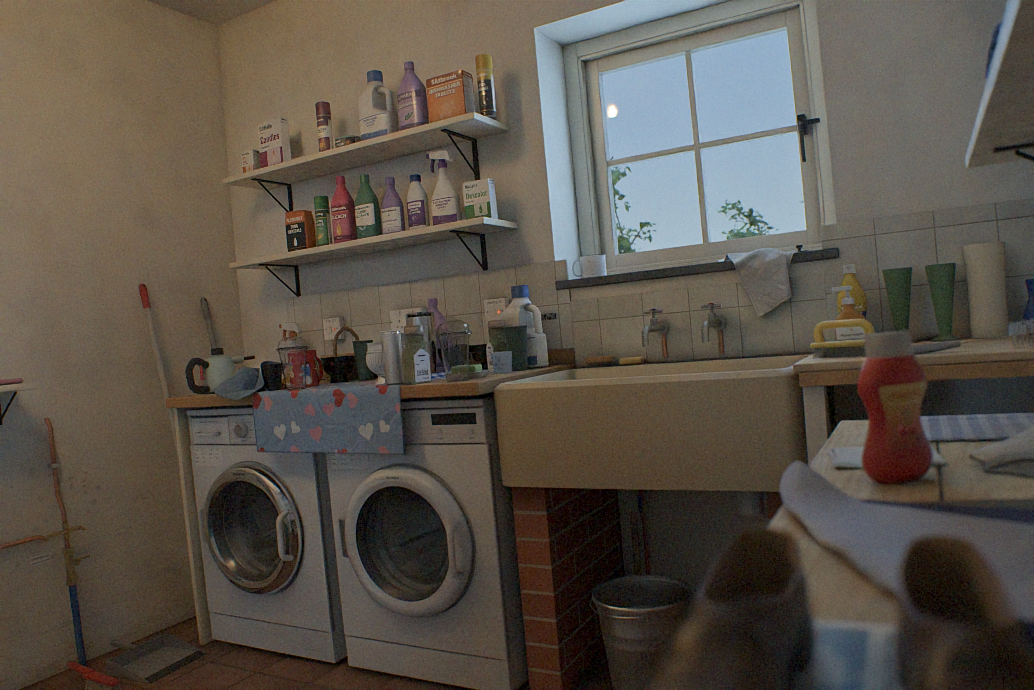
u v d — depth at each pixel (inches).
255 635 100.94
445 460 84.01
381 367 89.40
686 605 79.96
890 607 20.95
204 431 103.09
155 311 115.82
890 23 80.12
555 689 81.51
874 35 80.97
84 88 107.40
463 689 85.59
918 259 80.04
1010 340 67.68
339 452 88.24
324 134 111.35
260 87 125.40
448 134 100.12
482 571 82.54
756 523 90.38
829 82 83.54
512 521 84.82
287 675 92.96
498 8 103.02
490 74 98.50
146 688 91.74
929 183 79.36
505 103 103.37
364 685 88.63
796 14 94.04
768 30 95.84
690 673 14.58
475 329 107.36
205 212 125.34
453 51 106.87
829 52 83.32
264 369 96.72
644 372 90.94
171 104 120.56
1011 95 32.27
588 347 99.22
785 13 94.68
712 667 14.50
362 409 86.24
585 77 108.28
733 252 99.77
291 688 89.20
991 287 72.71
